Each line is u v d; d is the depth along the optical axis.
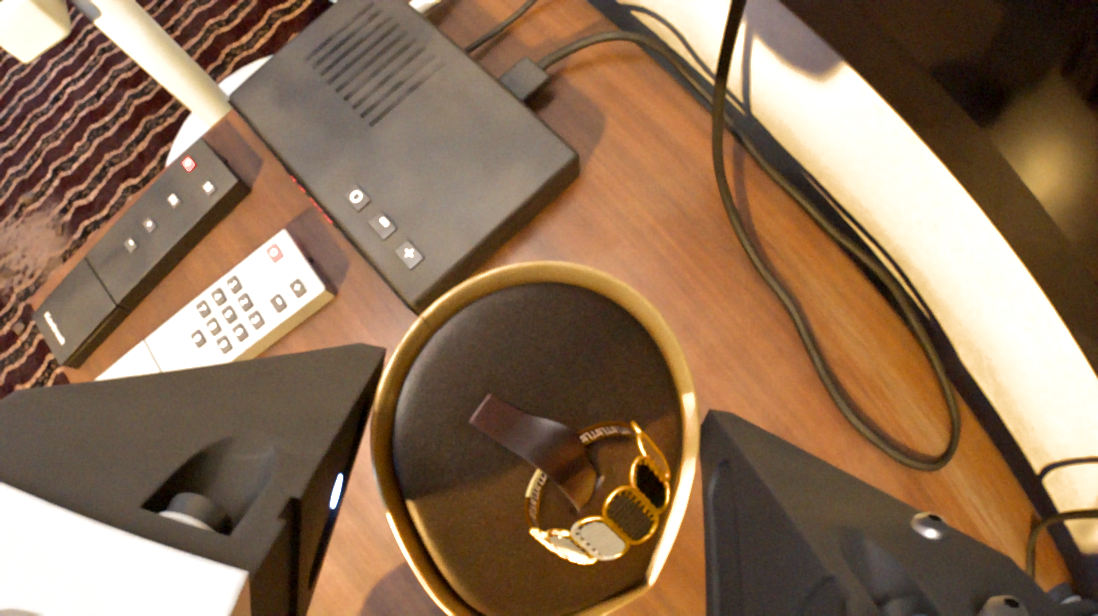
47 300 0.461
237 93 0.448
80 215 1.134
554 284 0.099
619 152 0.419
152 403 0.073
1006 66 0.096
